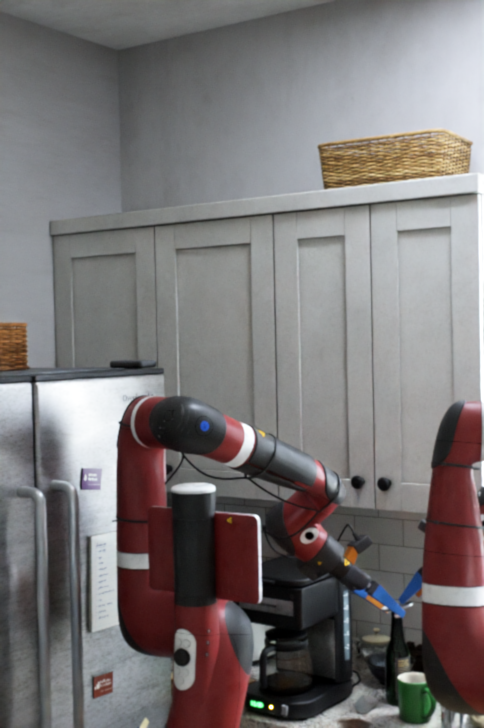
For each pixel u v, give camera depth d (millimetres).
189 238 2894
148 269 2979
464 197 2439
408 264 2534
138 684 2304
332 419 2667
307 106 3047
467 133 2775
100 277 3093
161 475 2107
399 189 2519
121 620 2074
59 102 3218
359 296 2603
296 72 3064
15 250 3063
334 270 2649
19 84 3079
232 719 1905
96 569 2179
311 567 2266
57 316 3186
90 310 3120
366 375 2599
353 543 2303
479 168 2760
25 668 2021
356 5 2947
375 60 2920
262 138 3139
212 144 3243
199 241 2875
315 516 2191
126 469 2072
